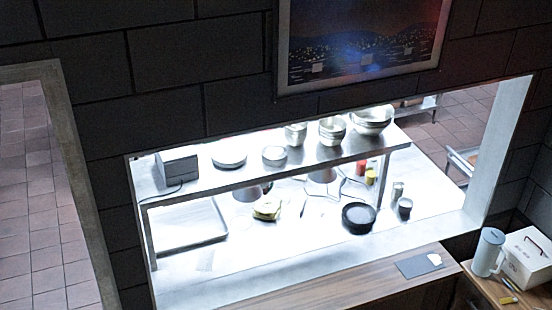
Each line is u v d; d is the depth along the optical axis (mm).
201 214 2700
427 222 2693
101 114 1560
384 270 2441
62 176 4371
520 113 2263
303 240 2584
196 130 1713
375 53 1787
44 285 3485
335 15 1645
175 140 1706
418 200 2826
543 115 2333
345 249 2540
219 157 2227
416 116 5160
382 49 1788
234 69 1635
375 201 2761
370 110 2461
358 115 2444
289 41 1639
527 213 2624
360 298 2314
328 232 2629
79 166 1629
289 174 2226
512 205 2661
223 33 1553
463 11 1834
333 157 2280
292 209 2758
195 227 2626
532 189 2561
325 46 1698
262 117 1778
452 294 2960
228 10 1517
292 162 2248
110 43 1447
